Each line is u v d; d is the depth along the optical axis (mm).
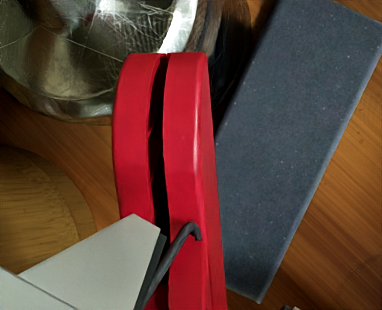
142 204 183
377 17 314
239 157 319
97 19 245
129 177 180
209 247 189
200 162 177
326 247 317
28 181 307
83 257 144
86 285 140
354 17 311
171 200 181
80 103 255
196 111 176
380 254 312
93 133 344
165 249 210
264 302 323
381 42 310
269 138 317
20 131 353
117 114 179
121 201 183
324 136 314
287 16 314
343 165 316
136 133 178
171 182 179
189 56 186
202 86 181
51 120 349
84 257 144
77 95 255
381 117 313
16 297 126
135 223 157
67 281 138
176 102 178
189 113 176
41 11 241
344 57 312
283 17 314
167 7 247
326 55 313
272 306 322
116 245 150
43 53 252
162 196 195
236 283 321
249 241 320
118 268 147
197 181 178
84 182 344
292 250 321
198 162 177
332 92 313
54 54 251
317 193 319
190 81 179
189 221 179
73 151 346
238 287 321
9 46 258
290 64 315
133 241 153
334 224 317
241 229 320
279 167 317
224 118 320
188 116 176
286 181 317
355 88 312
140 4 246
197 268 174
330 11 312
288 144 316
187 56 186
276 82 316
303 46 314
